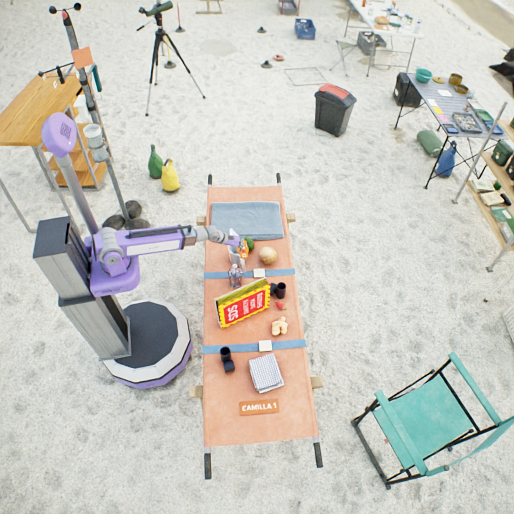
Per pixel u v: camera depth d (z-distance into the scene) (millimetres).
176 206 3444
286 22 6683
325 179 3888
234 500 2027
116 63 5141
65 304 1718
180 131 4181
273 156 4043
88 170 3295
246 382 1979
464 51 6809
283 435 1823
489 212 3397
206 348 2066
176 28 6104
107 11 6525
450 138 4676
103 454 2087
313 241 3344
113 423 2214
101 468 2035
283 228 2693
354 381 2576
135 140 4010
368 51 5983
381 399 1873
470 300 3109
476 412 2496
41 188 3422
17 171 3541
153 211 3377
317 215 3550
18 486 1885
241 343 2118
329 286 3062
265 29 6360
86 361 2442
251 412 1878
